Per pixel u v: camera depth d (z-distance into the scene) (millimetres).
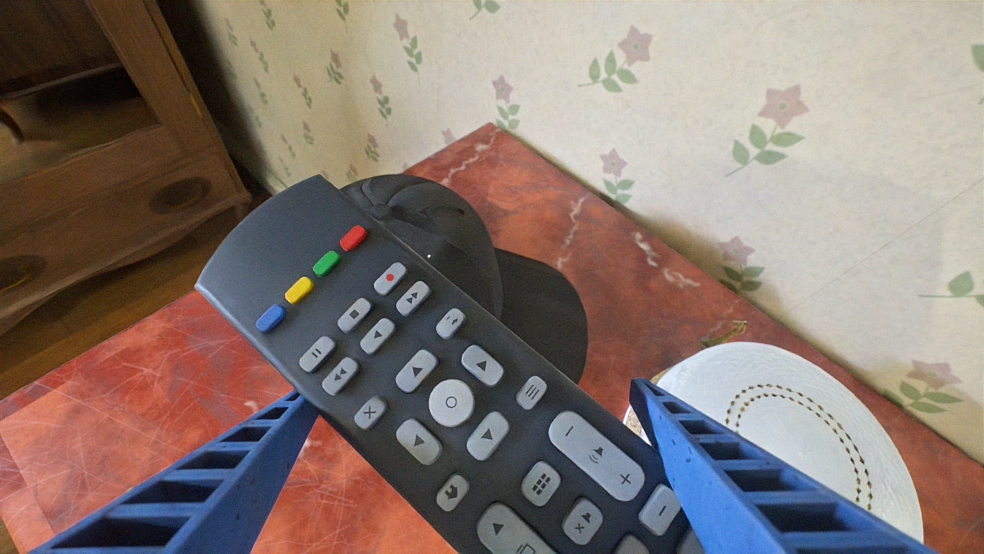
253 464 87
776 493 77
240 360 344
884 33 285
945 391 386
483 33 513
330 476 306
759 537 69
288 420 104
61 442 297
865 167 333
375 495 304
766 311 465
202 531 71
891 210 337
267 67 1000
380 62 687
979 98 273
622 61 417
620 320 411
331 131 960
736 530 76
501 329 117
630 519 101
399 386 111
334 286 121
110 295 1277
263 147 1378
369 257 124
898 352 395
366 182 319
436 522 102
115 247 1153
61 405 309
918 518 268
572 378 354
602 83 444
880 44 289
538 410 109
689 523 100
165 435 307
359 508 298
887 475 277
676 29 368
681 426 100
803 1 303
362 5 637
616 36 407
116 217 1105
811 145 349
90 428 304
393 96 716
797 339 426
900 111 301
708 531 85
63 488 283
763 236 420
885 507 265
